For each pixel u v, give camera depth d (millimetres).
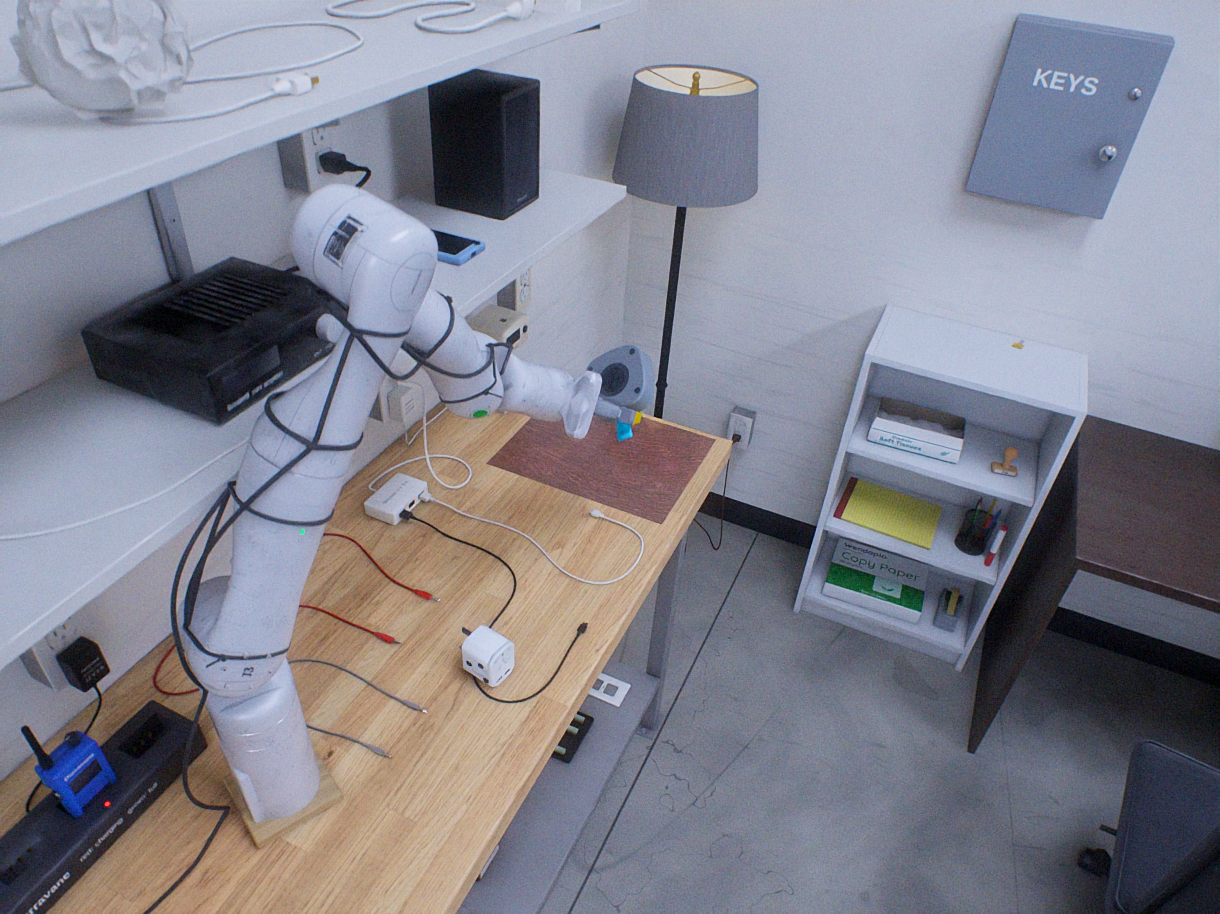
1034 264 2028
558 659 1244
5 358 889
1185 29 1662
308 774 1007
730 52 2057
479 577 1364
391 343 731
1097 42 1663
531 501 1519
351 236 674
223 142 685
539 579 1369
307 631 1256
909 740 2233
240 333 895
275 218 1183
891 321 2154
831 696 2332
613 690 2037
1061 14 1736
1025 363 2026
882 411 2253
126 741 1041
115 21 635
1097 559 1727
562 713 1170
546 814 1776
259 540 769
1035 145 1809
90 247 940
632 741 2183
